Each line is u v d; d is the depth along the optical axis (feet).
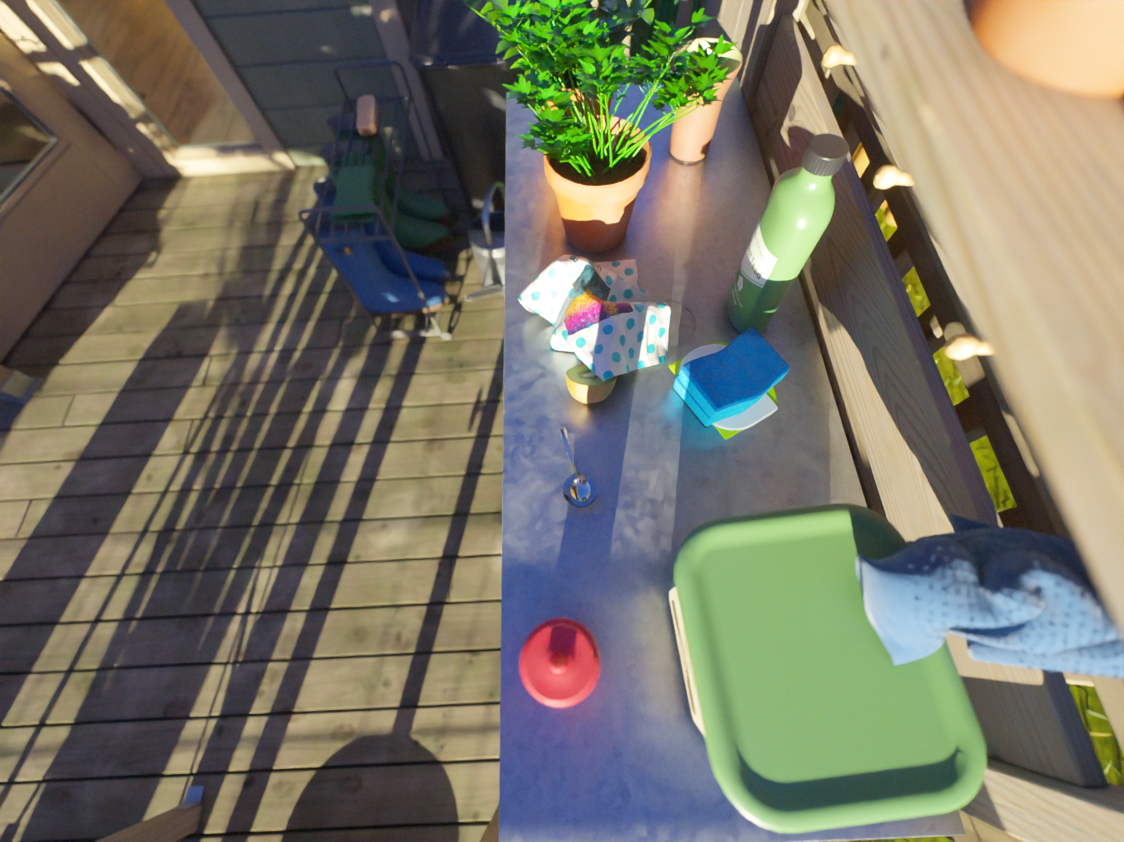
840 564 1.057
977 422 1.438
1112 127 0.576
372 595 4.201
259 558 4.366
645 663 1.427
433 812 3.565
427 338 5.264
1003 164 0.558
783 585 1.044
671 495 1.629
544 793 1.309
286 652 4.041
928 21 0.674
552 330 1.915
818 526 1.091
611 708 1.384
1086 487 0.436
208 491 4.644
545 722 1.376
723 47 1.576
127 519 4.561
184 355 5.296
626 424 1.740
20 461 4.849
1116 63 0.562
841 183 1.718
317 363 5.187
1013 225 0.521
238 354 5.273
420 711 3.831
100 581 4.336
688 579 1.049
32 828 3.615
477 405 4.913
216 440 4.861
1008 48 0.614
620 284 1.829
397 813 3.571
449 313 5.389
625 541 1.573
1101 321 0.469
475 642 4.019
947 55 0.642
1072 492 0.449
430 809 3.573
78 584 4.333
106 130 5.843
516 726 1.374
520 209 2.187
